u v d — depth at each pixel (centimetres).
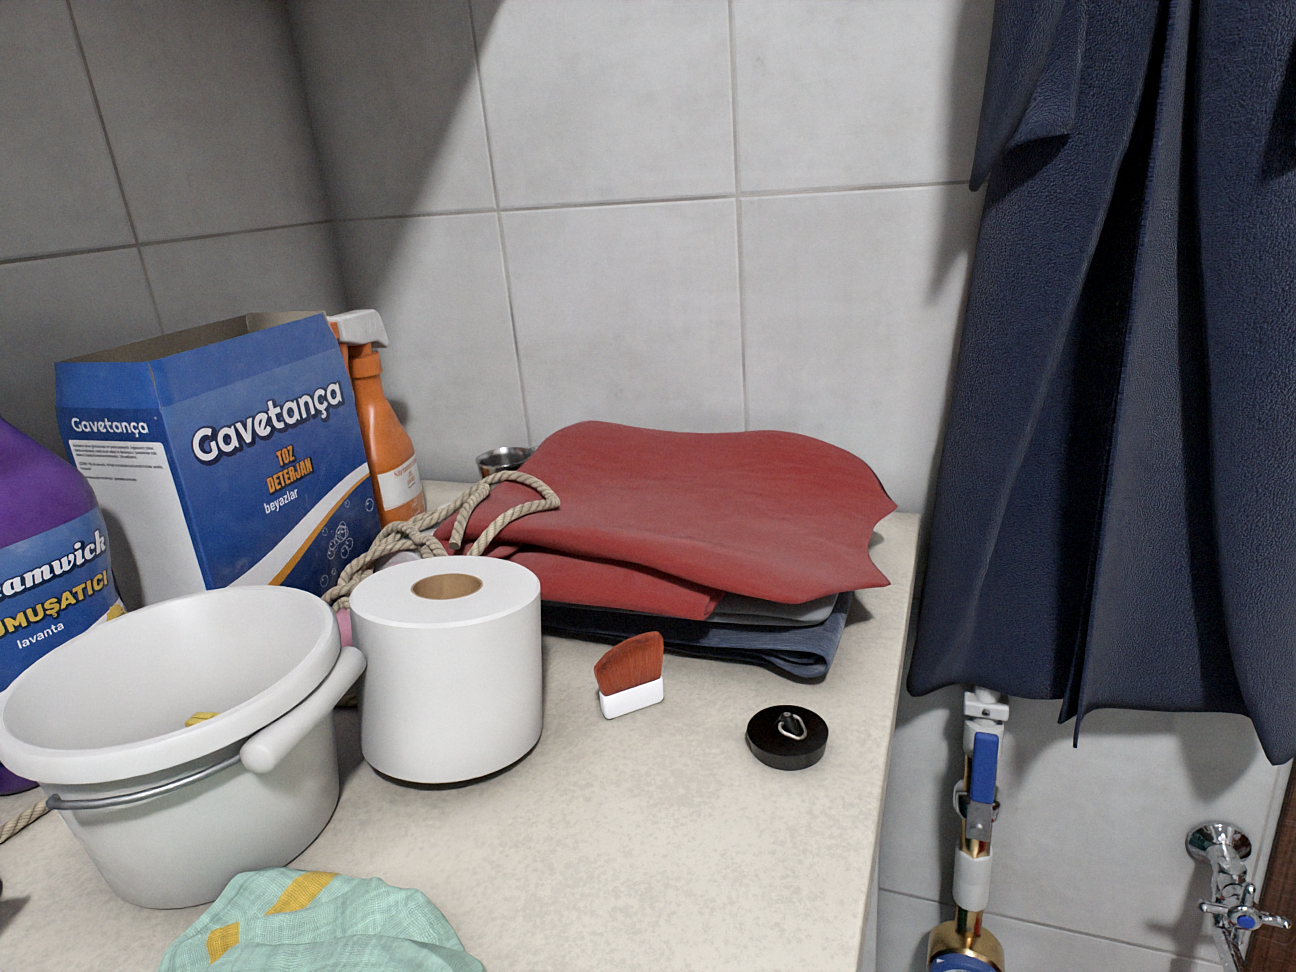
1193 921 85.7
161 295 72.2
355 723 54.4
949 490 71.7
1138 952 89.3
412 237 88.1
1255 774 78.0
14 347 61.2
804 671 54.0
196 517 55.9
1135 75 55.0
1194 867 83.5
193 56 73.8
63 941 39.9
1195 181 56.1
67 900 42.2
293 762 41.8
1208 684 71.6
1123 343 59.2
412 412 96.4
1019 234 62.9
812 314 76.7
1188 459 65.8
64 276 64.4
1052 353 63.0
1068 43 57.4
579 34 74.8
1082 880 88.4
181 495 55.1
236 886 40.5
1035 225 61.9
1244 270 56.6
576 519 61.6
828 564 57.8
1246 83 52.4
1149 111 59.8
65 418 55.7
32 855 45.4
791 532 62.8
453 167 83.6
